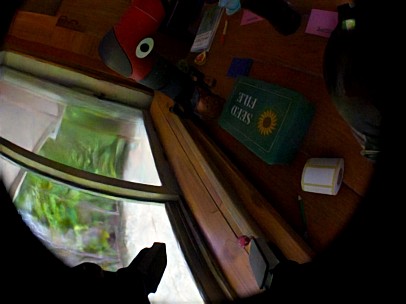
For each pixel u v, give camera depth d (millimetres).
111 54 334
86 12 1905
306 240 198
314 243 179
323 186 188
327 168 192
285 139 270
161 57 416
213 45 773
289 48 383
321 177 194
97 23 2018
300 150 302
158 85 428
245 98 387
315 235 188
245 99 386
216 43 751
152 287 52
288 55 383
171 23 1703
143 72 389
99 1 1912
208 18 875
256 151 316
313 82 305
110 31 333
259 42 496
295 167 297
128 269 51
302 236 211
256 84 365
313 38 315
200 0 1638
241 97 400
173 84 442
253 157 411
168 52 2468
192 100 627
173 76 436
